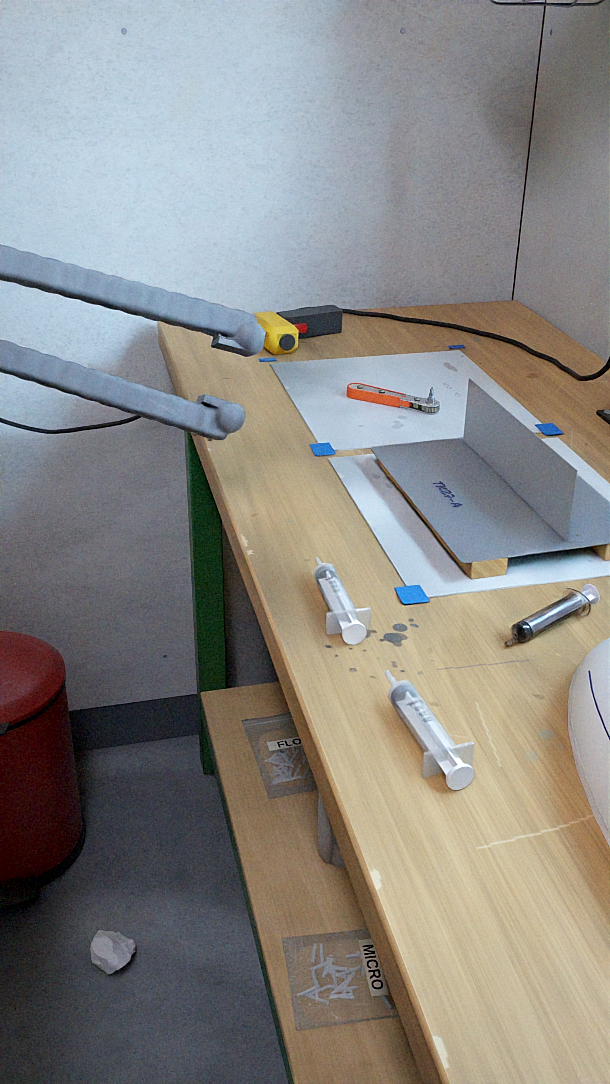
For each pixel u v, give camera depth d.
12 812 1.620
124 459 1.741
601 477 1.124
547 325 1.603
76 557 1.809
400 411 1.283
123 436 1.721
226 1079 1.428
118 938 1.589
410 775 0.711
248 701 1.837
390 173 1.616
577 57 1.474
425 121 1.590
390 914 0.607
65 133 1.480
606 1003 0.557
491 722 0.762
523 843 0.657
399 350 1.491
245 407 1.294
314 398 1.318
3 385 1.633
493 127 1.619
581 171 1.497
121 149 1.507
